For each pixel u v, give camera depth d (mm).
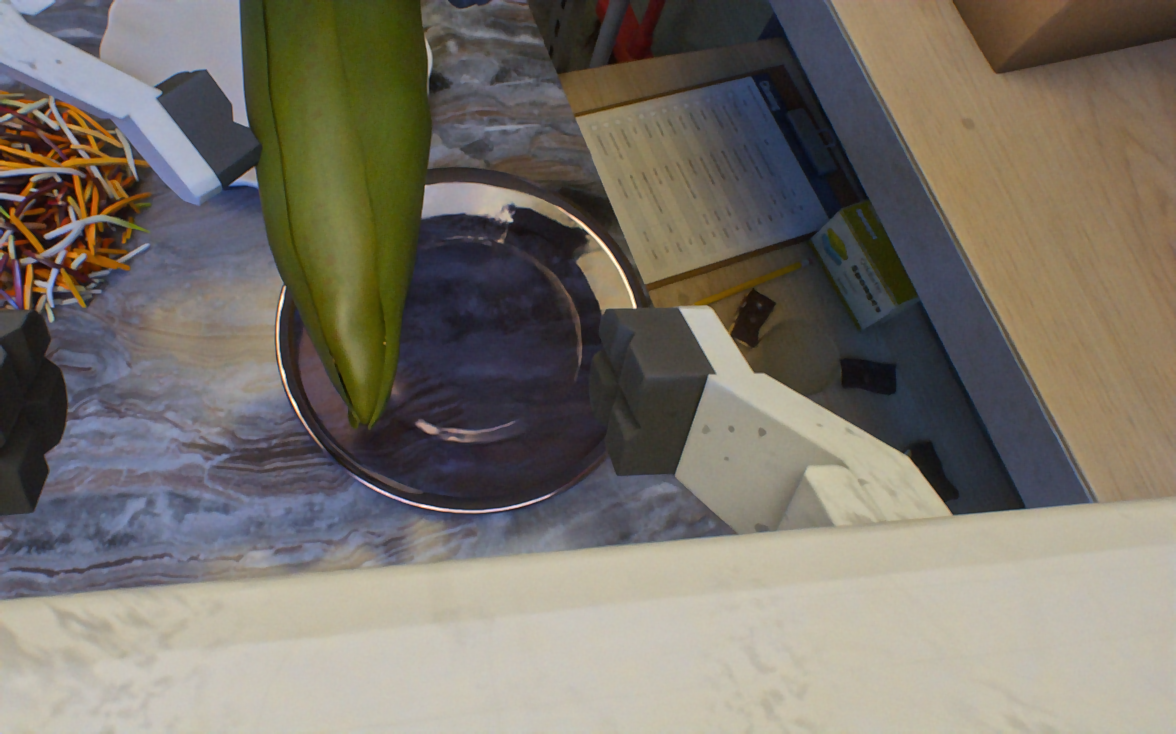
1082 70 464
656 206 875
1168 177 448
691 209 883
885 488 83
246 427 419
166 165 131
